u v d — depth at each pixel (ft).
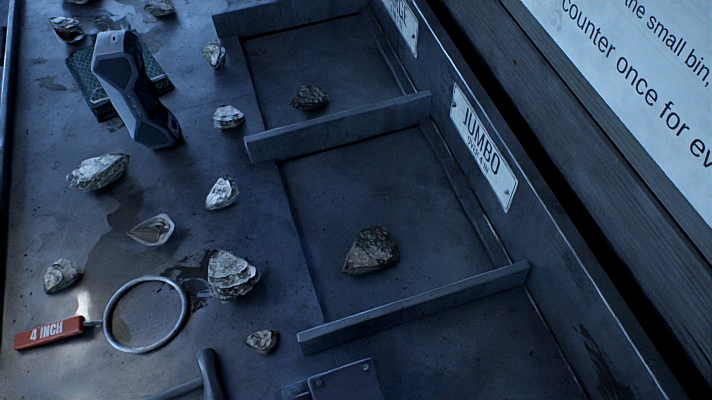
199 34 3.521
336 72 3.359
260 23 3.504
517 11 2.163
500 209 2.472
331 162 2.945
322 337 2.160
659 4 1.446
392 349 2.284
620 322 1.787
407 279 2.528
